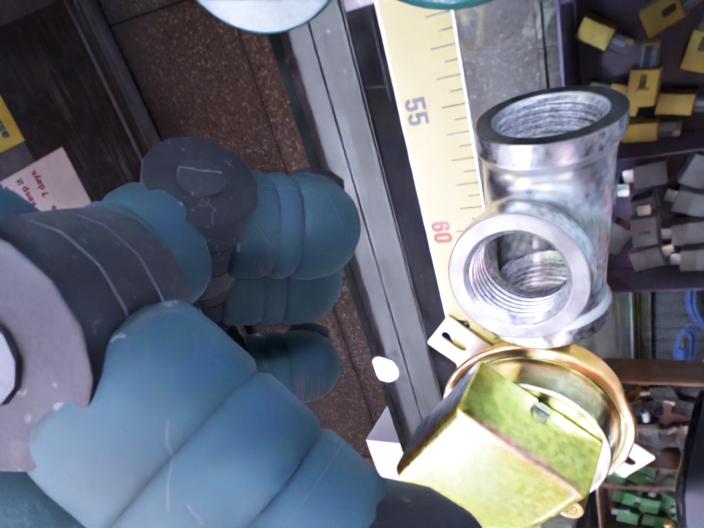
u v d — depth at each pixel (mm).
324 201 88
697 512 251
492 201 229
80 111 1363
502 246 263
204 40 1344
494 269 250
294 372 118
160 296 52
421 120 265
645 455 325
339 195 90
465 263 229
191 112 1472
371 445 436
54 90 1312
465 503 301
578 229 209
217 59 1358
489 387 277
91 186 1399
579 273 212
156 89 1475
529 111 235
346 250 92
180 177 81
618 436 299
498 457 272
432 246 301
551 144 205
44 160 1306
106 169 1425
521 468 270
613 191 230
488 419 268
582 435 283
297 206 87
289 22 140
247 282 103
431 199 286
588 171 214
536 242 270
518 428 272
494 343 322
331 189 90
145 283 51
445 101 256
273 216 85
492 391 277
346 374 1813
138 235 54
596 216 223
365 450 2004
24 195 1279
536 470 267
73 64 1341
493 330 242
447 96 255
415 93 259
